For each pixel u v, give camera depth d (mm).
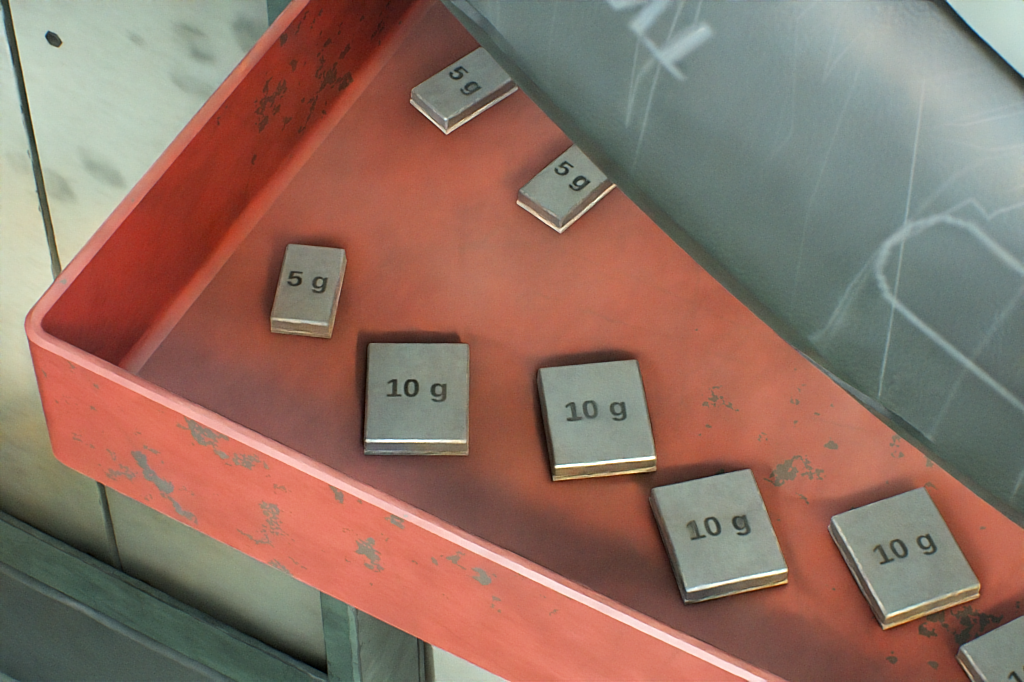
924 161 225
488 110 539
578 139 242
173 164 482
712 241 238
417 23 553
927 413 241
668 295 510
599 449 481
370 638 856
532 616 437
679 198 236
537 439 489
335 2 518
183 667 1040
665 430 490
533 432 490
